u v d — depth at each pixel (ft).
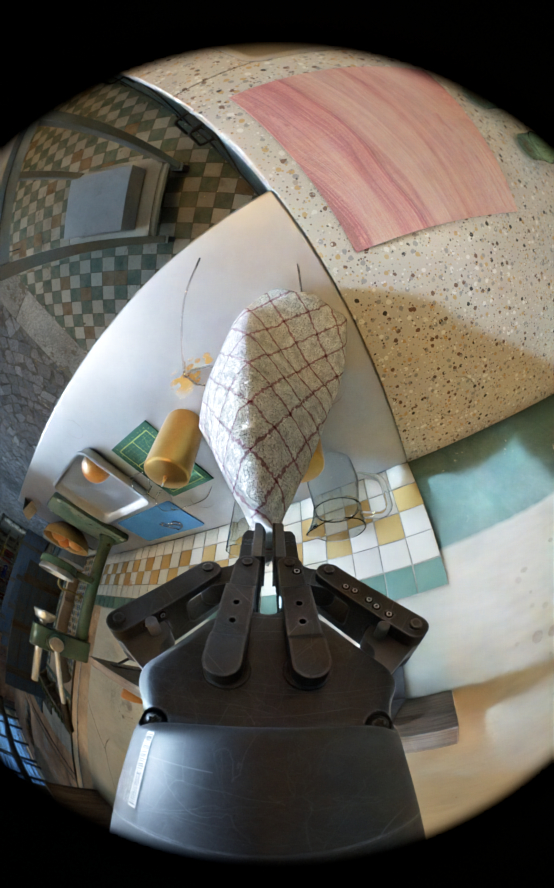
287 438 0.618
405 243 0.644
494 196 0.342
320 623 0.243
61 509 2.011
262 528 0.483
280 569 0.361
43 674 2.971
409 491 1.385
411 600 1.025
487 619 0.725
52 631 1.290
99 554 2.197
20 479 6.734
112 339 0.931
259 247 0.706
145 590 2.143
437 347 0.952
